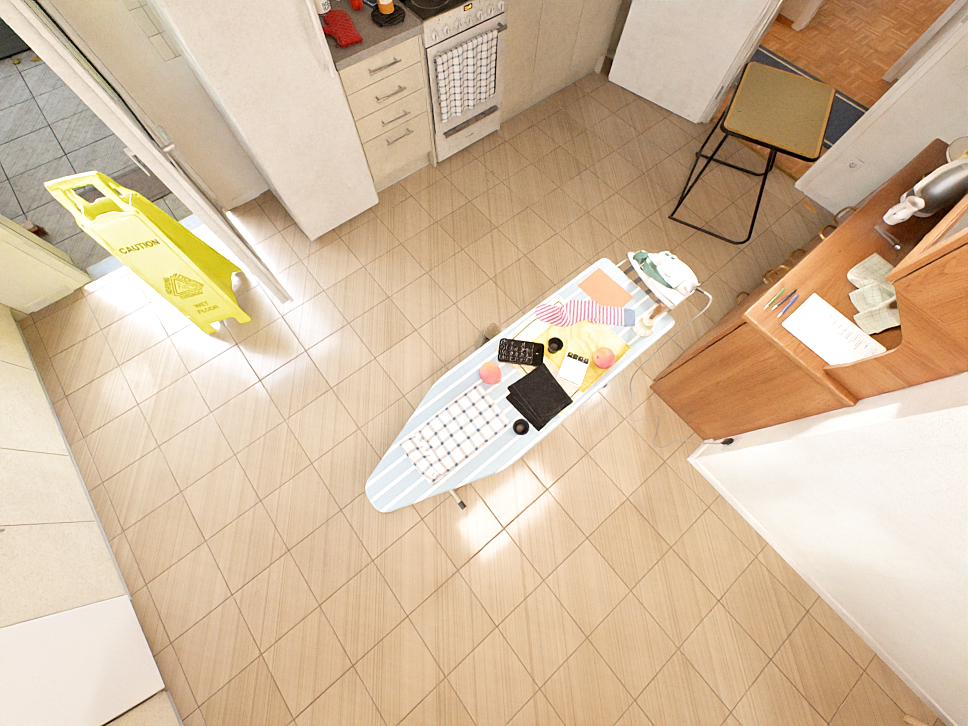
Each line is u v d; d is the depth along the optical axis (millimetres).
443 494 1946
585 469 2003
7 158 2752
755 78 2187
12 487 1555
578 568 1831
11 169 2713
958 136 2034
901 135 2197
